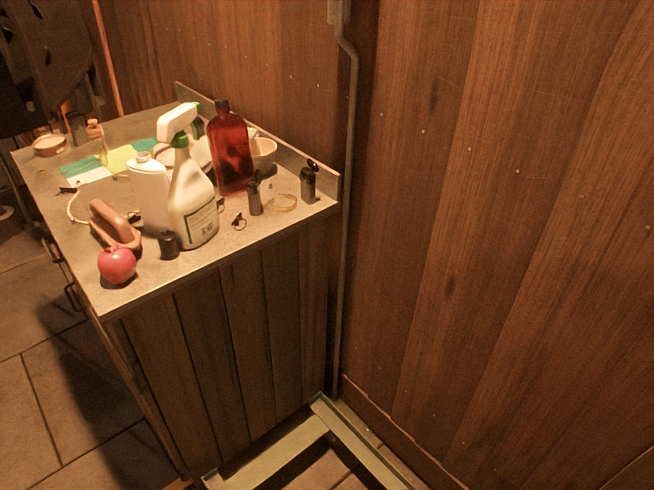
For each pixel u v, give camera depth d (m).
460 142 0.752
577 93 0.574
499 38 0.623
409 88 0.797
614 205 0.596
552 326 0.764
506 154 0.693
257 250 0.917
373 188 0.979
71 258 0.852
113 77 1.793
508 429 0.952
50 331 1.808
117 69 2.054
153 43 1.605
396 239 0.988
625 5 0.501
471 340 0.939
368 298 1.183
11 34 1.276
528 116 0.639
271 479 1.360
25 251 2.218
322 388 1.517
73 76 1.386
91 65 1.458
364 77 0.869
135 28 1.670
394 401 1.293
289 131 1.141
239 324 1.035
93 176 1.099
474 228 0.813
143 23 1.591
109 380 1.631
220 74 1.309
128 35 1.758
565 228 0.667
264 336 1.128
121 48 1.903
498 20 0.611
